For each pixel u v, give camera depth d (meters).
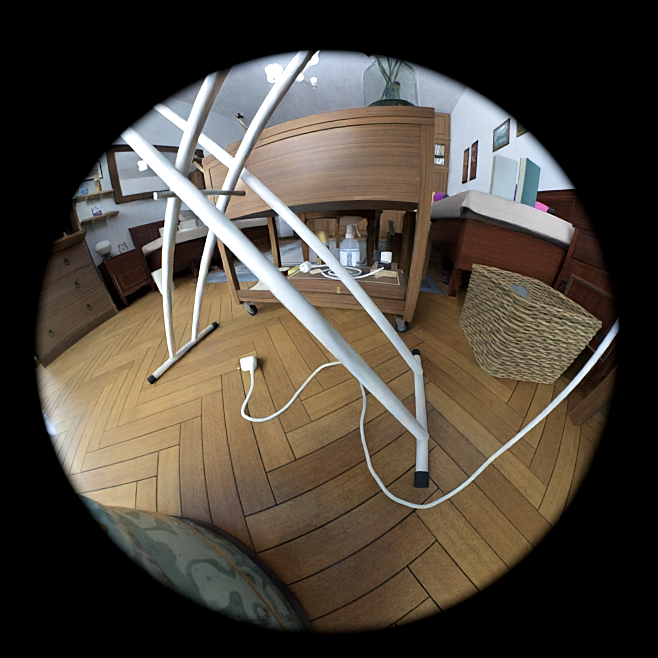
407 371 0.442
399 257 0.849
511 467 0.208
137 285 1.222
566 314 0.214
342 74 0.959
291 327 0.640
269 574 0.124
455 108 1.192
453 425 0.308
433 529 0.170
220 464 0.270
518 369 0.350
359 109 0.219
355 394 0.398
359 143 0.275
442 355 0.480
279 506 0.220
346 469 0.268
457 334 0.559
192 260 1.449
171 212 0.179
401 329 0.562
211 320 0.736
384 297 0.536
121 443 0.262
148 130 0.781
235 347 0.562
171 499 0.200
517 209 0.367
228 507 0.210
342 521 0.201
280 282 0.174
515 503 0.157
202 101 0.079
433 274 1.160
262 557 0.154
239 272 1.423
